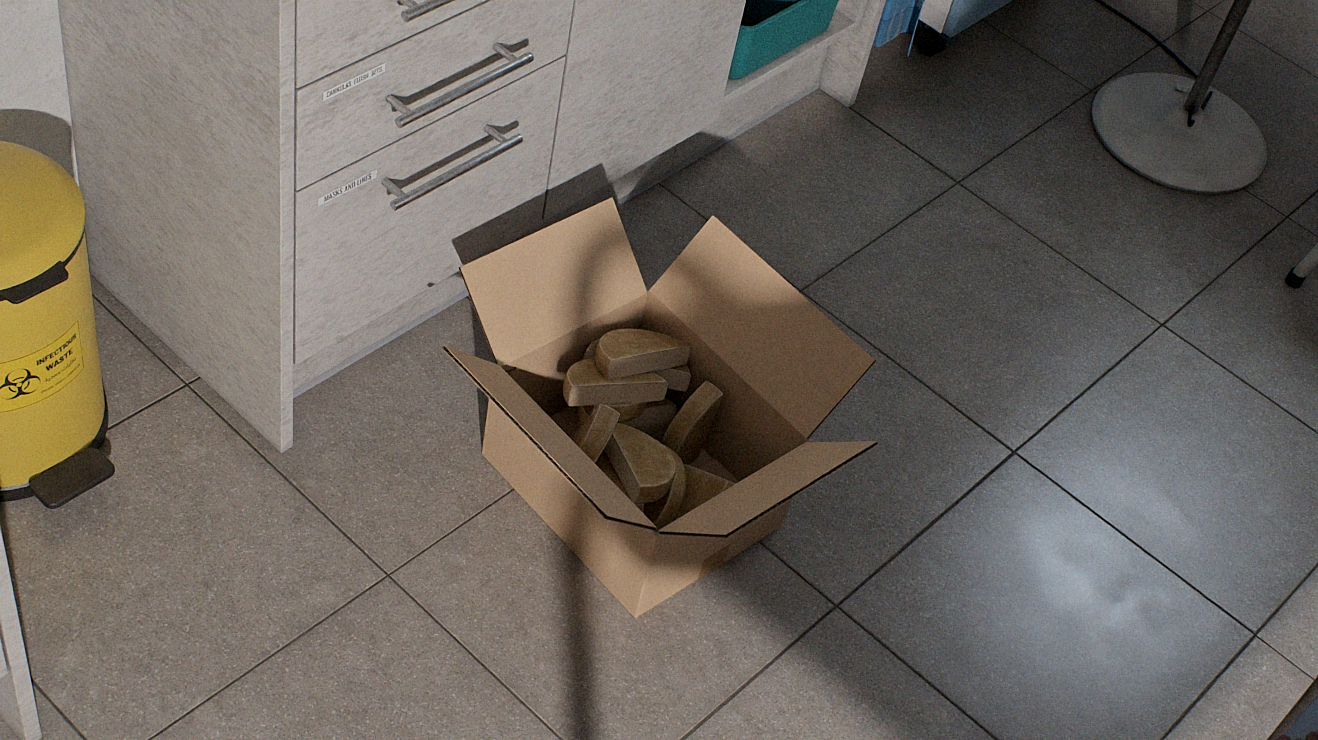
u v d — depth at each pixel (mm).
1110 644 2233
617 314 2262
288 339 2080
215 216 2032
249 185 1938
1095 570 2310
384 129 1967
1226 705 2198
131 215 2191
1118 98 2967
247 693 1993
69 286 1951
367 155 1978
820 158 2781
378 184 2023
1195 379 2581
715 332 2224
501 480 2253
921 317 2576
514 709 2033
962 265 2666
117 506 2133
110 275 2329
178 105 1963
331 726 1982
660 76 2355
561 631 2115
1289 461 2499
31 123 2137
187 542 2114
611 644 2114
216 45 1839
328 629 2065
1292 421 2554
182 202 2074
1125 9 3199
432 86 1984
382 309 2194
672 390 2332
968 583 2262
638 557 2073
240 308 2104
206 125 1940
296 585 2098
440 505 2211
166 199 2100
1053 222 2767
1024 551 2312
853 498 2326
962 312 2597
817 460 2055
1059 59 3062
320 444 2245
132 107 2045
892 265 2641
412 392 2327
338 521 2170
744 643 2145
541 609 2131
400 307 2351
